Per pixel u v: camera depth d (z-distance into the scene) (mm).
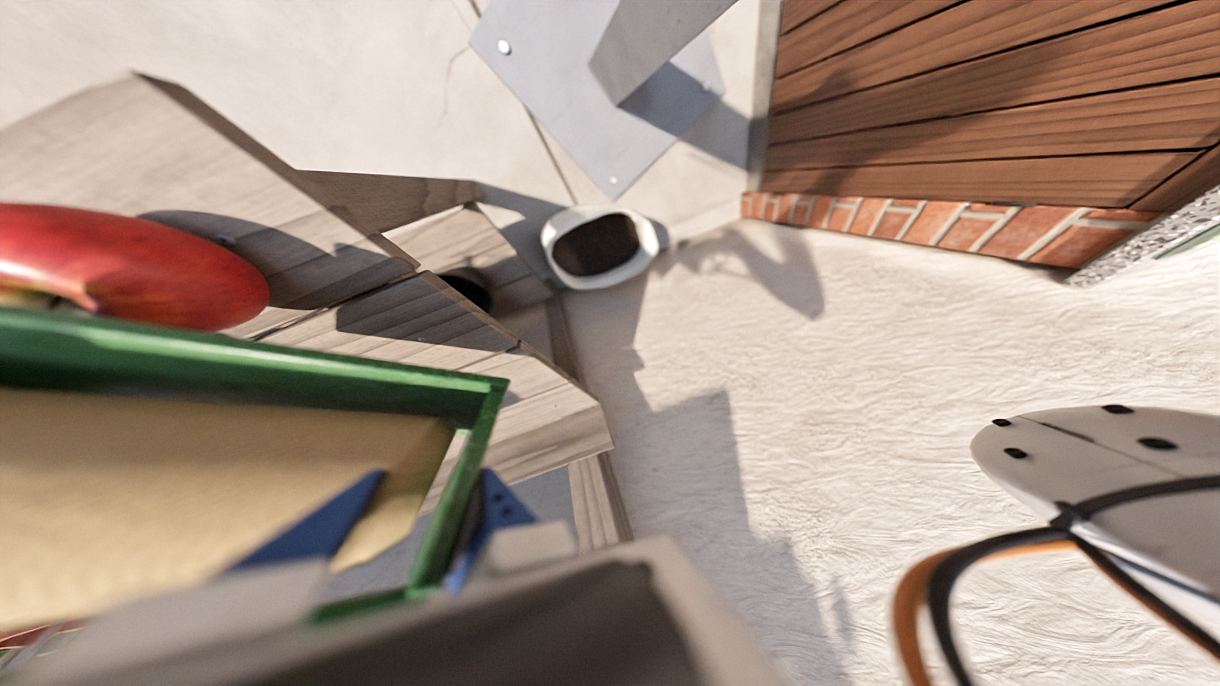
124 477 55
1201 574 70
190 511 57
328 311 162
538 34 482
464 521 75
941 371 332
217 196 105
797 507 274
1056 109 311
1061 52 291
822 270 569
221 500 60
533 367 260
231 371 83
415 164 591
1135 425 104
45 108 80
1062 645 175
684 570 63
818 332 442
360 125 521
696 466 338
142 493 55
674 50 347
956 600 201
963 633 189
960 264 457
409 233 530
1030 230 379
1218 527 72
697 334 538
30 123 81
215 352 75
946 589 68
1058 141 322
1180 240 282
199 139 93
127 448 58
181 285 95
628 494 338
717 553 266
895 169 476
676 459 353
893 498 256
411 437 90
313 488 68
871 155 496
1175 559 74
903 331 392
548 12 466
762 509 282
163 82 85
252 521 61
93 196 97
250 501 62
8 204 76
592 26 492
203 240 106
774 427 344
